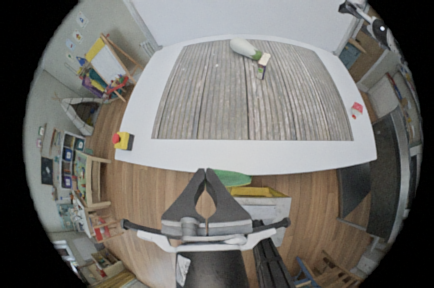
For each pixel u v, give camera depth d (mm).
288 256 655
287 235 752
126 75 985
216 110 354
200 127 346
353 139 260
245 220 88
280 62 386
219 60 420
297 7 215
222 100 362
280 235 419
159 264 739
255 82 367
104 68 755
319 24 252
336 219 653
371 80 619
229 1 276
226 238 63
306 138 296
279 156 298
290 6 227
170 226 74
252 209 477
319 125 299
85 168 751
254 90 359
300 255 623
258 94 353
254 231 83
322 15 181
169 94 401
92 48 393
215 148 327
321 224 701
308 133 299
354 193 615
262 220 442
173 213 85
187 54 468
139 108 414
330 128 290
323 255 518
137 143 368
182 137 345
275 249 210
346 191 658
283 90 347
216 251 51
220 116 347
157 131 364
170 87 412
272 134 314
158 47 523
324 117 303
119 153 372
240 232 78
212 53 442
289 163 289
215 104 361
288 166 287
